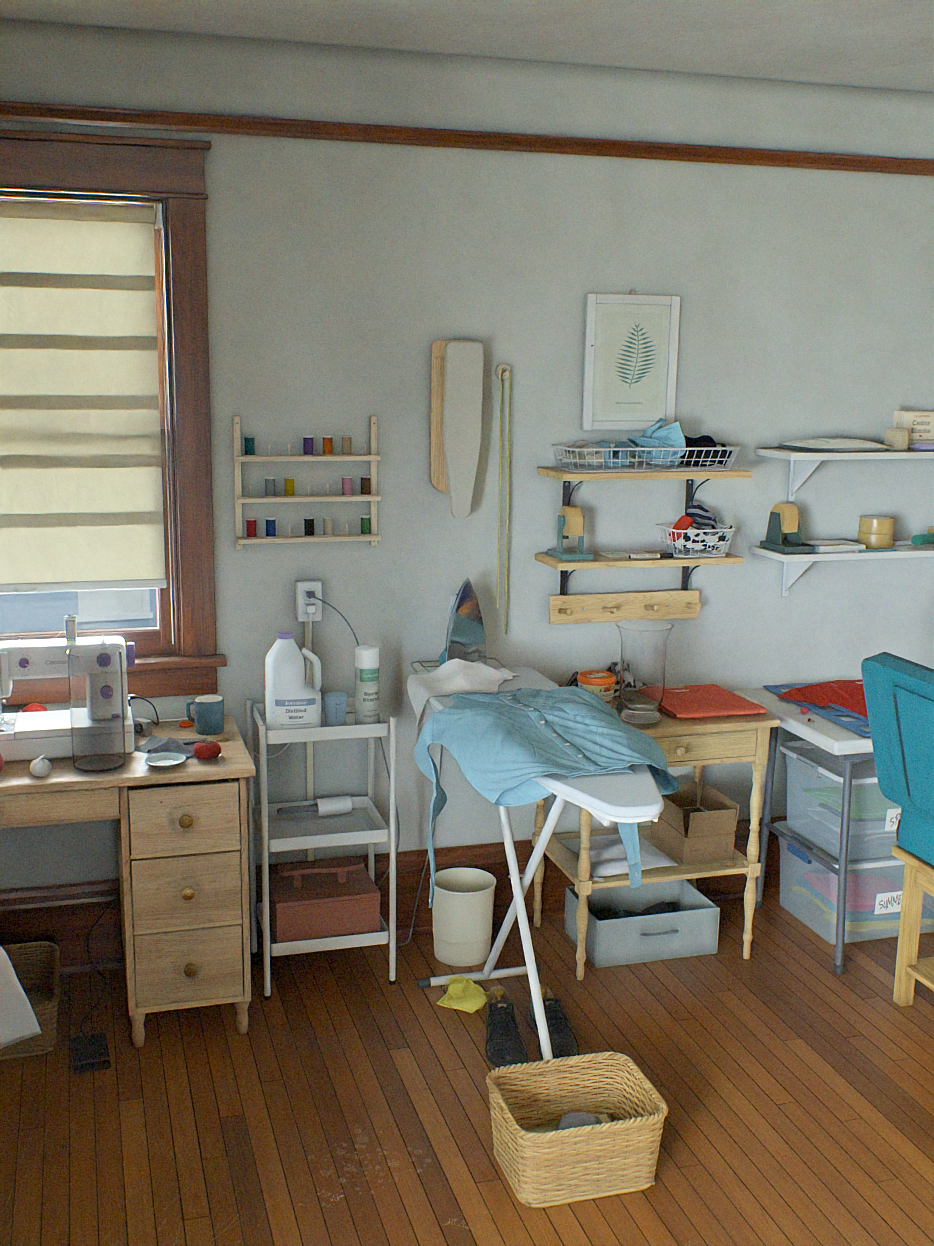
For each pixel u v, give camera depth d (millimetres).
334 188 3610
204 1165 2927
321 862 3809
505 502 3933
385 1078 3289
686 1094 3236
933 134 4084
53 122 3371
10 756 3310
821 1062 3392
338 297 3673
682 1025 3571
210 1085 3246
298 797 3937
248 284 3598
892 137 4047
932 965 3667
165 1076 3284
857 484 4259
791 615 4288
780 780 4405
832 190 4027
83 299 3502
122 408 3584
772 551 4070
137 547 3668
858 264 4102
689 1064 3374
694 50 3532
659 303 3924
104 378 3556
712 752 3785
